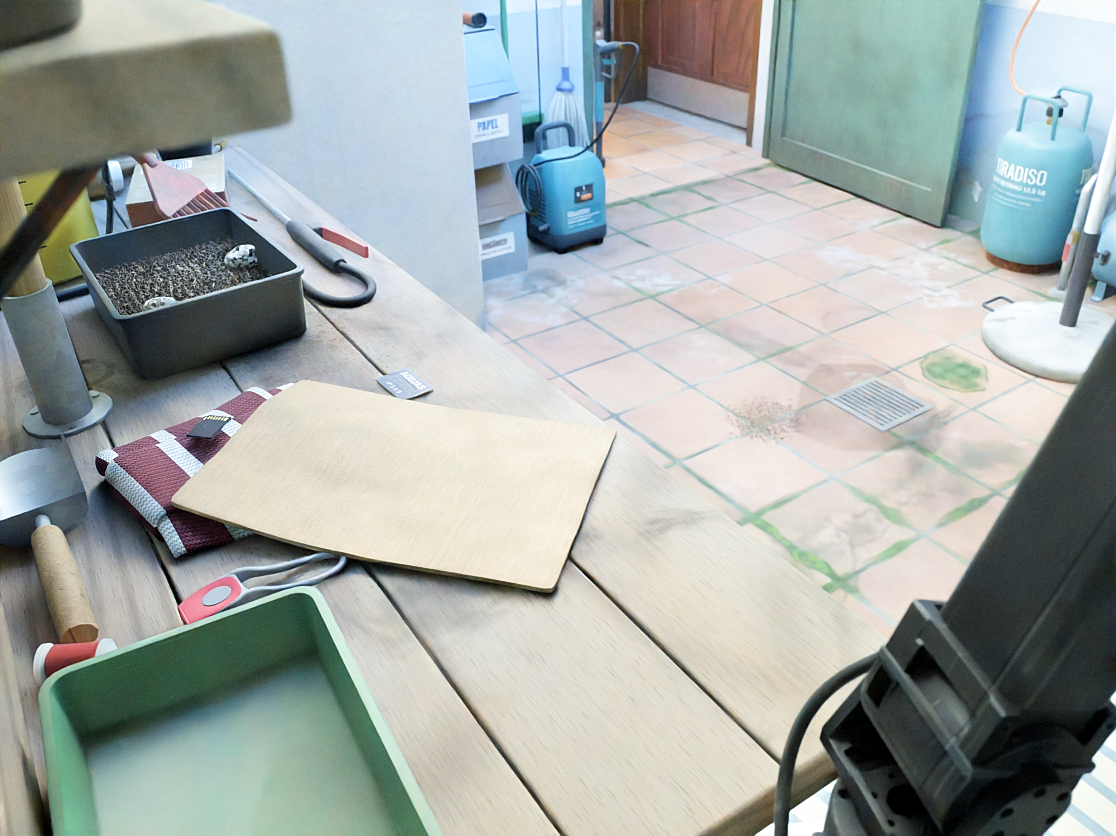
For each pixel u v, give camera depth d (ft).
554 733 1.767
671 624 2.001
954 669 1.095
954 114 10.705
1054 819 1.100
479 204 10.048
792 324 9.356
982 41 10.729
